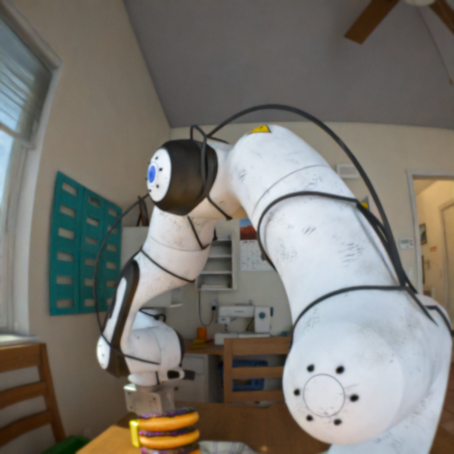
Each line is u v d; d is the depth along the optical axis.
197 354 2.138
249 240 2.735
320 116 2.809
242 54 2.215
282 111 2.782
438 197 3.790
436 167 2.673
